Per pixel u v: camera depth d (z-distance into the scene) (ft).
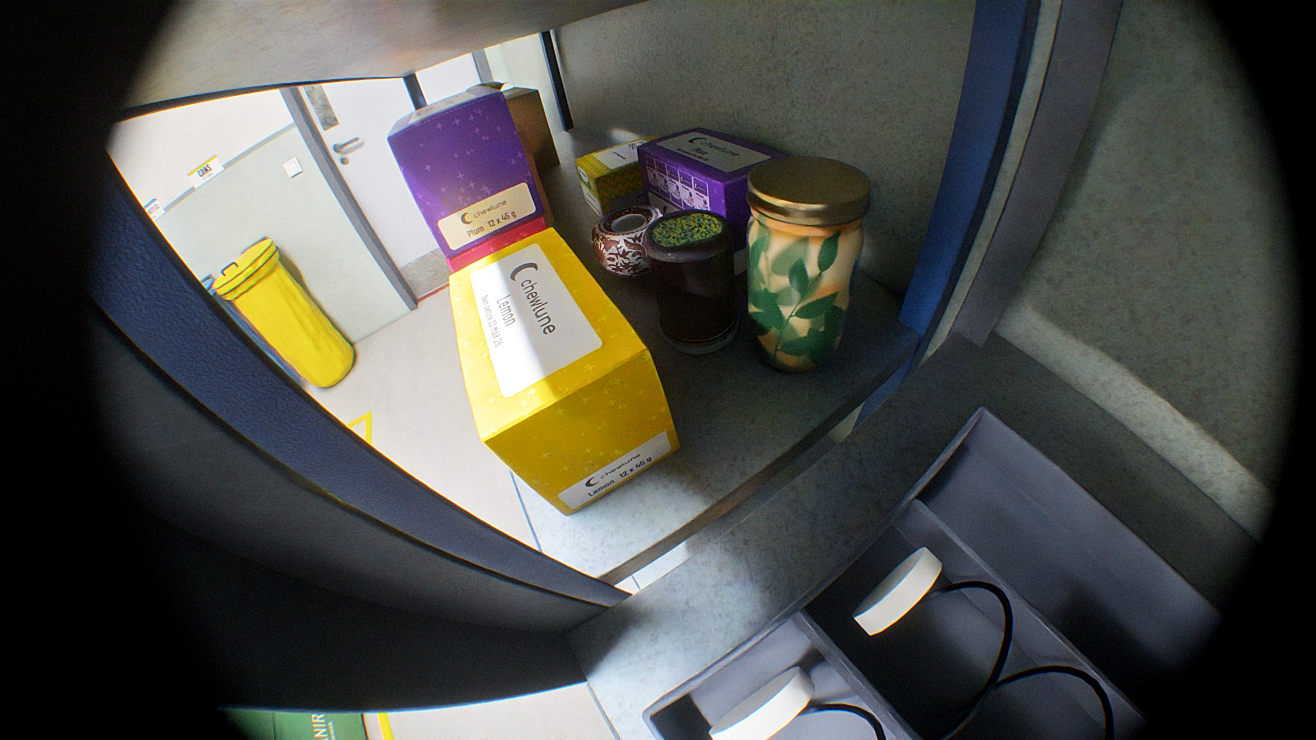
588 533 0.833
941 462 0.622
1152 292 0.557
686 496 0.886
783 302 0.918
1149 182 0.483
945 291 1.021
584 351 0.703
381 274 5.886
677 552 1.841
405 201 5.751
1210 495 0.469
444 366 5.379
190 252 3.306
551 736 2.048
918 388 0.911
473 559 0.420
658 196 1.623
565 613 0.526
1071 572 0.494
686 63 1.702
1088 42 0.407
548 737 2.039
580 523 0.853
